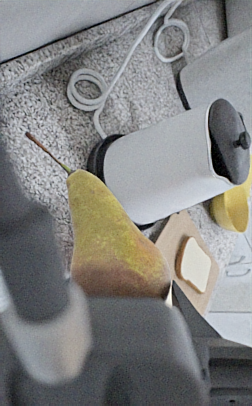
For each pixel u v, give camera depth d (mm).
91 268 175
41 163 419
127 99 570
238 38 599
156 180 414
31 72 383
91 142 492
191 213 709
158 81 653
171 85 691
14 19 266
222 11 959
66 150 453
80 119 479
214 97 676
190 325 161
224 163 378
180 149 380
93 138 496
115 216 189
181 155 381
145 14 553
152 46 647
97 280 173
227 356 128
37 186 412
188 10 786
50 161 430
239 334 1983
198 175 381
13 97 395
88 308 62
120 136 516
